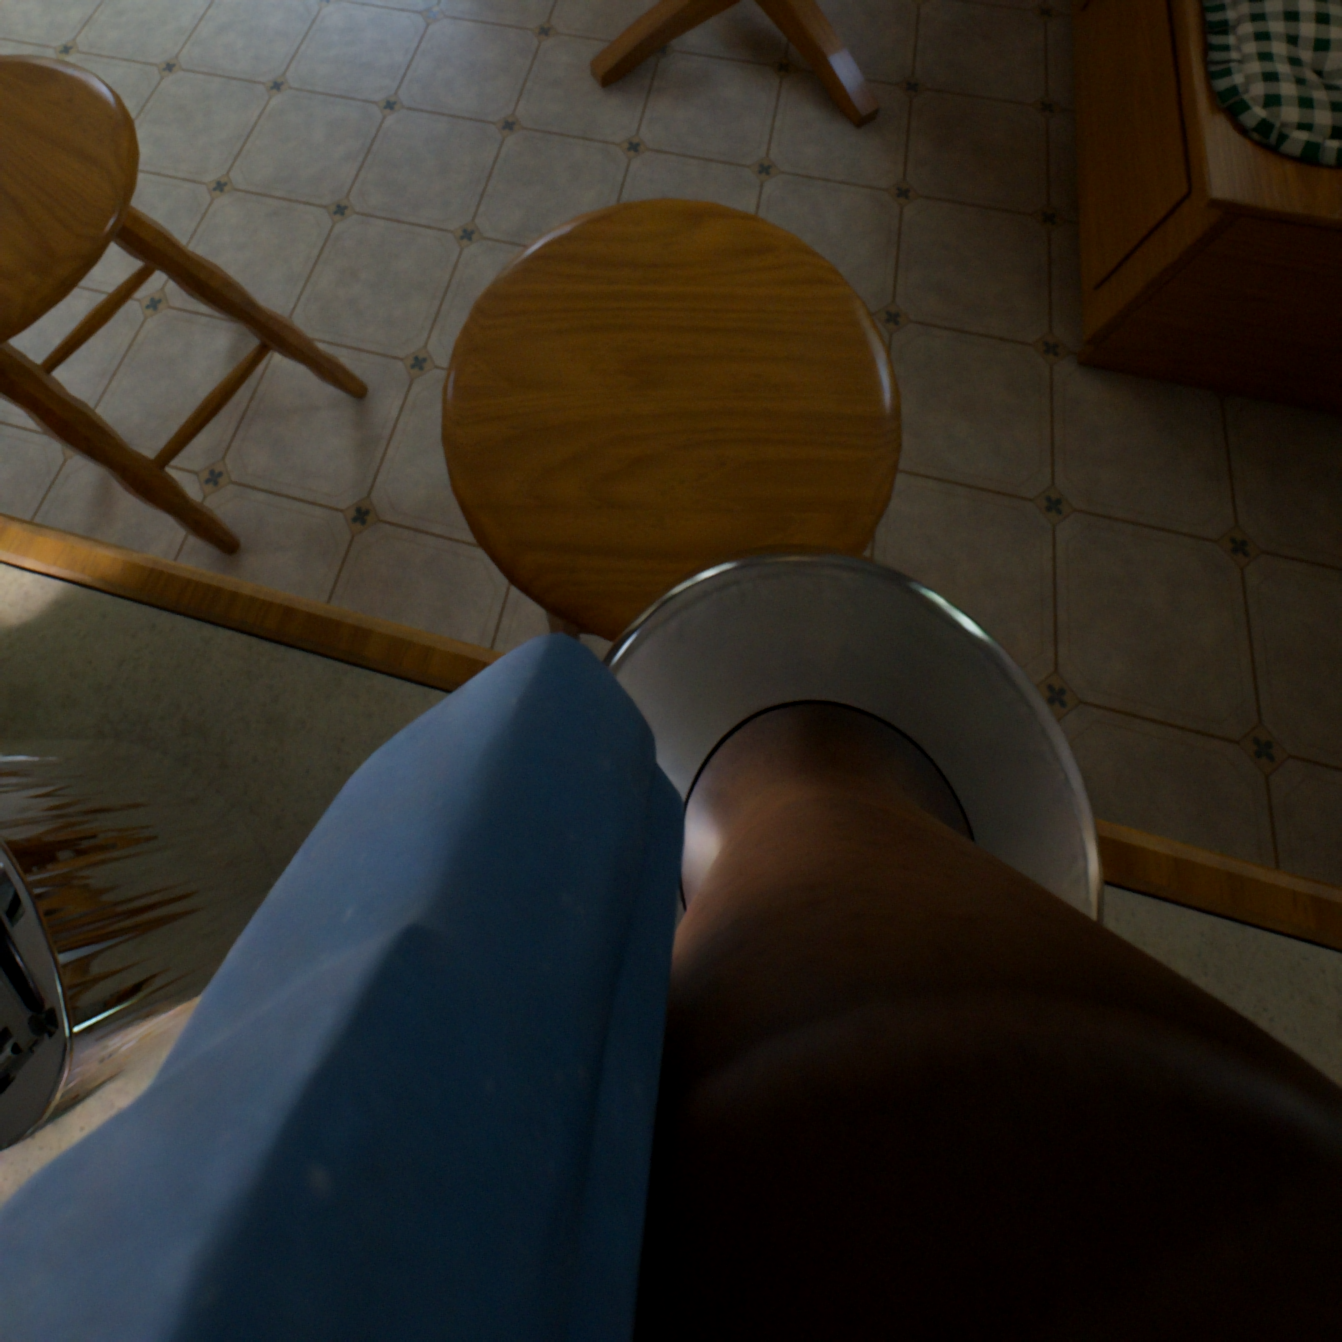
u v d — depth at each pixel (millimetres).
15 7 1781
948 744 91
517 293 682
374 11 1722
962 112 1520
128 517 1225
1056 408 1239
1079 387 1253
